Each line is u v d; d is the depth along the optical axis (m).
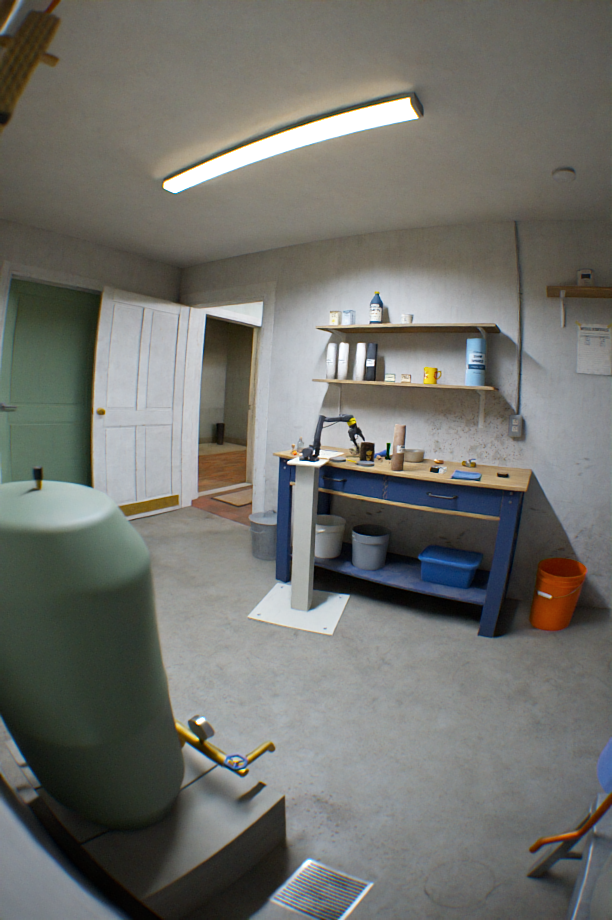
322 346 3.006
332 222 2.684
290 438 3.118
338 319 2.765
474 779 0.822
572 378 2.128
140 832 0.382
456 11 0.805
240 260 3.481
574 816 0.521
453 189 2.037
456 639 1.795
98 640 0.413
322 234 2.926
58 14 0.667
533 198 1.969
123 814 0.355
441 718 1.186
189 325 3.842
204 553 2.783
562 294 2.055
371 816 0.699
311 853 0.540
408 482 2.081
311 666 1.568
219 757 0.627
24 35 0.211
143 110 1.341
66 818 0.333
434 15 0.840
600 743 0.828
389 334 2.742
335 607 2.147
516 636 1.757
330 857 0.526
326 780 0.867
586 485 2.045
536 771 0.792
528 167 1.661
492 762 0.891
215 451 7.339
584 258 2.089
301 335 3.105
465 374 2.470
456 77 1.131
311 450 2.112
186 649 1.572
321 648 1.727
